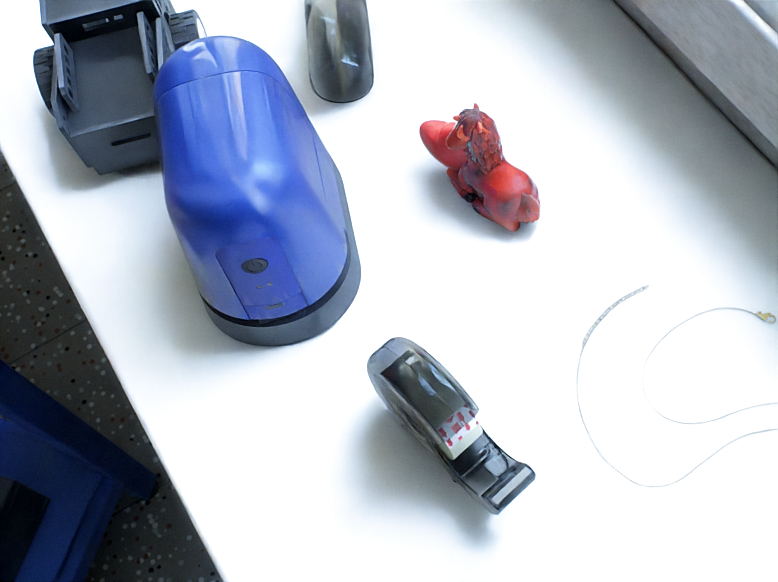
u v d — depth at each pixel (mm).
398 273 558
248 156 446
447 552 490
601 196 565
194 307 563
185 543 1347
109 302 570
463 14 631
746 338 520
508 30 622
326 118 608
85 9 572
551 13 624
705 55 525
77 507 1229
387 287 555
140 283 573
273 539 502
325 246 501
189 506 515
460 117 521
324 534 500
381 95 611
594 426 509
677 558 477
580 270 547
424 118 600
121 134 566
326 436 522
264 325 526
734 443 498
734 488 488
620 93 593
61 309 1521
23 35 663
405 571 488
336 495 508
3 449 1272
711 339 522
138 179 604
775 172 560
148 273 575
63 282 1541
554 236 557
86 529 1229
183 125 457
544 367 525
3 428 1299
